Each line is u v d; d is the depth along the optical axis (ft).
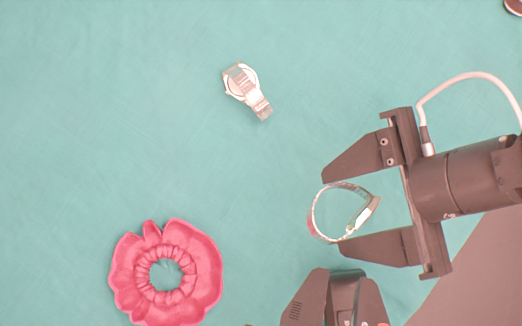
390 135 2.653
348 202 3.443
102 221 3.431
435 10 3.493
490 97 3.473
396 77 3.475
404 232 2.644
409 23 3.489
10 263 3.417
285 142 3.449
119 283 3.382
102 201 3.436
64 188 3.437
